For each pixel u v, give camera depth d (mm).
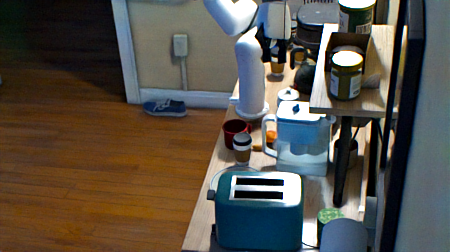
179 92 4250
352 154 2329
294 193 2033
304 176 2372
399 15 1291
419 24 921
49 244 3509
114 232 3527
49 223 3626
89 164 3965
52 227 3601
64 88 4593
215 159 2489
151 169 3876
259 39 2060
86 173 3907
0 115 4437
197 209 2302
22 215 3695
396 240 1082
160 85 4266
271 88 2792
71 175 3907
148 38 4073
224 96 4185
